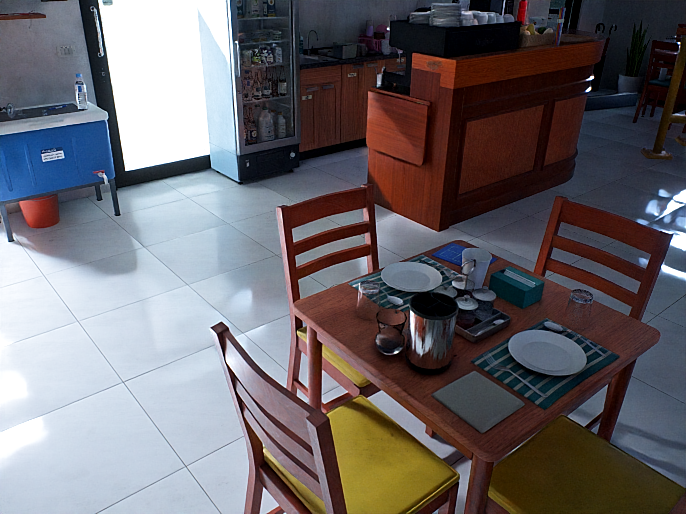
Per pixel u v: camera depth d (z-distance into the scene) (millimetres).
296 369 2243
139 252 3630
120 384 2522
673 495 1489
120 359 2677
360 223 2210
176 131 4737
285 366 2651
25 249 3641
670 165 5342
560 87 4311
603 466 1565
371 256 2265
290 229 2008
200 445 2218
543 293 1794
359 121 5493
